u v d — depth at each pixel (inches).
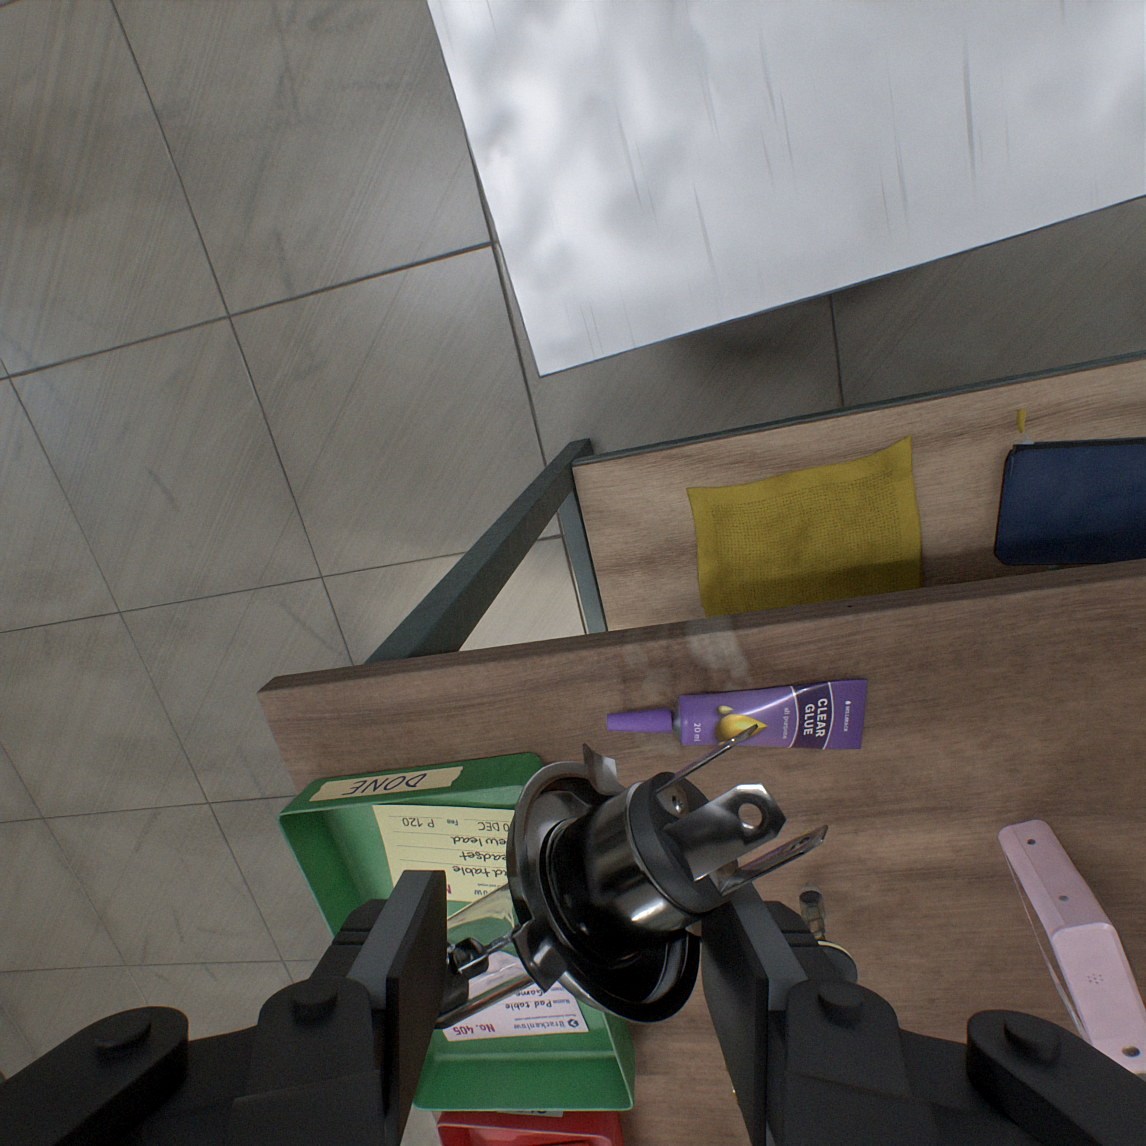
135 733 54.74
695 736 11.68
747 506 33.89
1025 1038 3.07
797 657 11.80
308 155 37.74
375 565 46.01
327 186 38.15
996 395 30.46
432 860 14.61
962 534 32.78
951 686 11.54
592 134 14.57
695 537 34.94
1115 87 13.00
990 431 31.01
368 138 36.96
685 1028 15.31
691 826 4.15
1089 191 13.58
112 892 61.92
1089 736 11.46
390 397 41.82
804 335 36.98
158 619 50.43
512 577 44.71
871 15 13.16
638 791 4.53
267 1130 2.35
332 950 4.21
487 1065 16.43
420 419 42.00
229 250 40.24
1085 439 30.51
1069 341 35.09
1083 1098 2.83
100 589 50.35
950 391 31.30
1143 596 10.54
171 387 43.84
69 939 65.22
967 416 30.95
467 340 39.90
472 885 14.69
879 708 11.89
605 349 16.08
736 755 12.66
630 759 13.05
